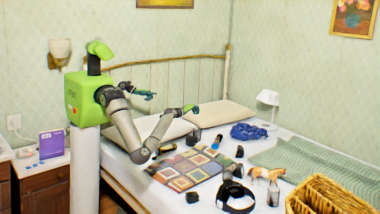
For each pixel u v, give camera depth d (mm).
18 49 2240
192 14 3057
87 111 1783
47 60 2361
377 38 2360
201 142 2570
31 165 2137
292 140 2606
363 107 2485
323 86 2696
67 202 2284
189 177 2054
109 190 2899
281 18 2919
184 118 2941
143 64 2841
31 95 2349
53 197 2222
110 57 1844
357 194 1995
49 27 2324
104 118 1876
